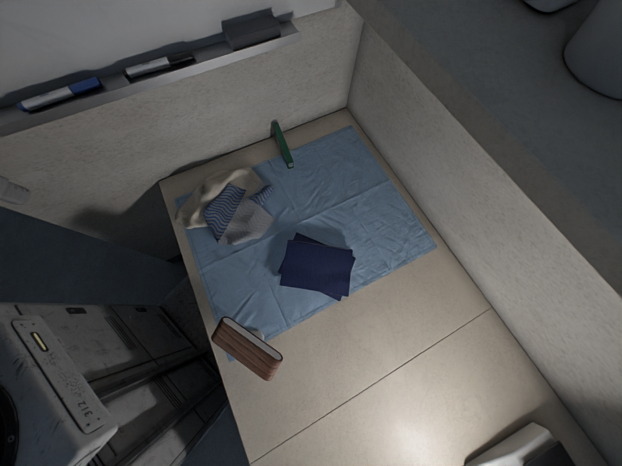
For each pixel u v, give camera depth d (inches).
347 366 23.40
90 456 8.78
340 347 23.99
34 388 8.60
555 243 17.23
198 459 42.62
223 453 42.97
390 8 7.70
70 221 29.67
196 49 20.00
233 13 18.62
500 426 21.86
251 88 25.59
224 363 23.34
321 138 33.33
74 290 52.67
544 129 5.99
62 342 22.98
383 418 21.94
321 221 28.84
